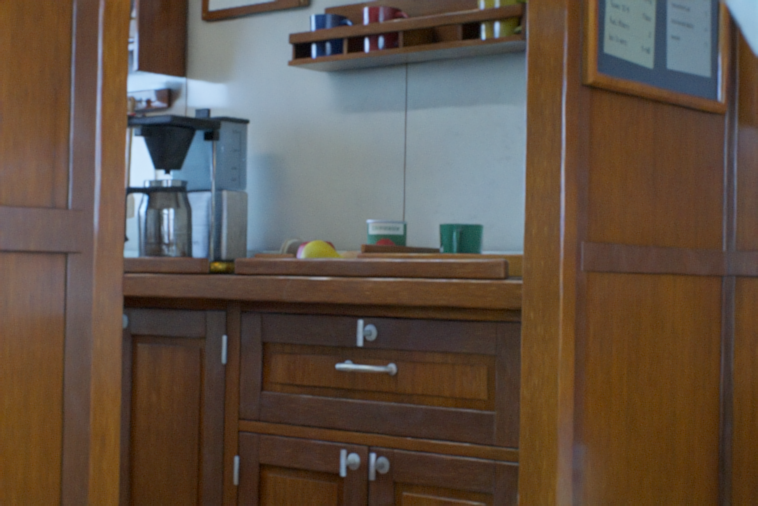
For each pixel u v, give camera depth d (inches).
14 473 56.77
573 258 86.54
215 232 126.17
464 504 92.56
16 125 56.77
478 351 92.03
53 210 57.85
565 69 85.87
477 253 104.63
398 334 96.22
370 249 102.49
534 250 86.87
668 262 95.17
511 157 113.85
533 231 86.95
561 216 85.73
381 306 97.22
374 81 123.02
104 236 59.80
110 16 59.98
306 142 127.83
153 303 111.75
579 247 87.18
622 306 91.27
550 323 86.01
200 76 136.72
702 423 99.32
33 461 57.45
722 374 101.21
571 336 86.41
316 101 127.20
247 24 132.91
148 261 109.80
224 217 125.72
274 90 130.49
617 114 90.71
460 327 92.98
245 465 104.97
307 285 99.28
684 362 97.36
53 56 58.10
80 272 58.98
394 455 96.18
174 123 121.44
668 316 95.68
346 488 98.77
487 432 91.43
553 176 86.14
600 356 89.33
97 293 59.54
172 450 110.13
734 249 101.41
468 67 116.74
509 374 90.46
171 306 110.44
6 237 56.16
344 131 125.03
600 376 89.34
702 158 99.14
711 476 100.35
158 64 135.37
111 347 60.11
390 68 121.93
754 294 100.51
